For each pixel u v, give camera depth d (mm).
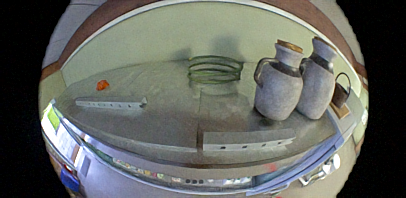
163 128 325
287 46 230
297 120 352
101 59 884
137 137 291
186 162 266
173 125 336
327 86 225
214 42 830
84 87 687
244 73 685
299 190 1039
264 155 265
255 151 280
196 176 317
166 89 498
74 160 1116
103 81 595
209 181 1233
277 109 311
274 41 753
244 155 275
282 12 532
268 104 328
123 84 625
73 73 947
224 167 250
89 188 765
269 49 809
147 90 498
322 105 266
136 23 698
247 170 270
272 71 293
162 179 1288
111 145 274
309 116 332
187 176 328
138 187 1447
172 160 268
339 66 621
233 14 665
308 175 1100
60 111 349
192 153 289
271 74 294
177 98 443
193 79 541
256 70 301
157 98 446
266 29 700
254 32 738
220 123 375
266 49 814
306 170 405
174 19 710
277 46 260
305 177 1105
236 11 645
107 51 833
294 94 264
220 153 287
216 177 319
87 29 522
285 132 276
